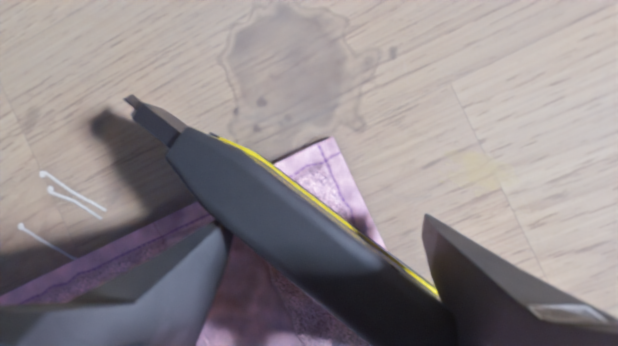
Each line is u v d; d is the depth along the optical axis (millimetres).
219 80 151
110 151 159
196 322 101
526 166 135
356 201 139
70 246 163
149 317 79
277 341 146
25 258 167
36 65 163
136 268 88
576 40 131
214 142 110
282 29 146
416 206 141
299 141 147
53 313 54
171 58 153
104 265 156
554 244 135
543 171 134
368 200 144
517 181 136
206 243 104
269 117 148
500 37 135
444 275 103
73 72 160
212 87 151
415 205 141
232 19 149
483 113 137
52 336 54
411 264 142
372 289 99
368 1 141
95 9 158
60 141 162
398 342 99
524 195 136
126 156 158
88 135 160
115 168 159
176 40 153
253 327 147
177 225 150
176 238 151
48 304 67
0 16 164
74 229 163
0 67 165
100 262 156
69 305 65
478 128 137
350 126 144
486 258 89
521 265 137
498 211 137
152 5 154
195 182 110
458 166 138
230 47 150
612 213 132
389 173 142
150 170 157
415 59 139
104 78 158
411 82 140
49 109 162
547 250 135
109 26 157
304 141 147
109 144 159
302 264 102
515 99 135
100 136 159
